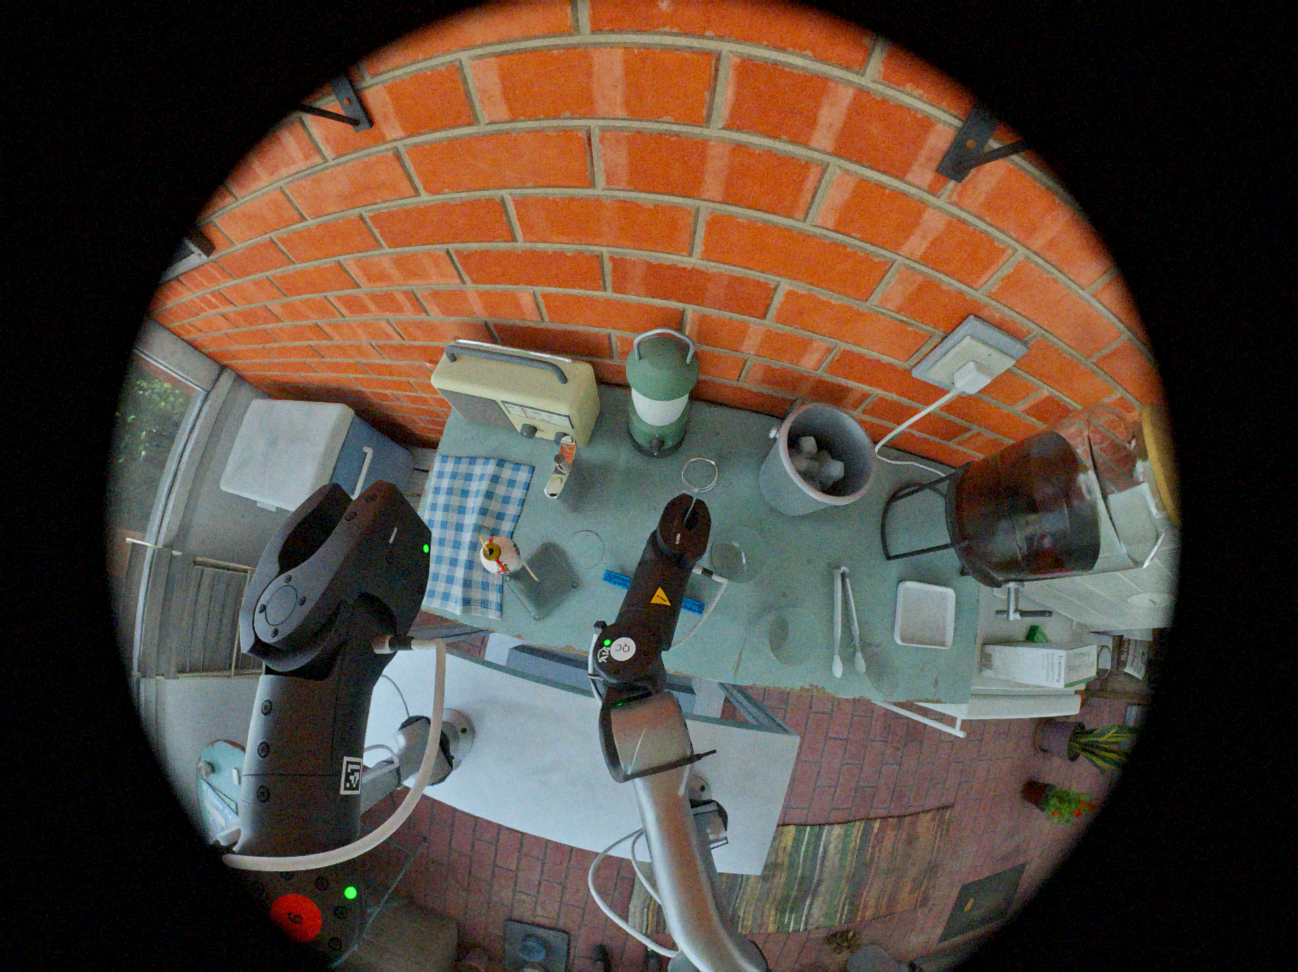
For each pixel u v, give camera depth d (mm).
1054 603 501
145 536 538
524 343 537
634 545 550
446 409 846
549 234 330
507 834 1157
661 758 241
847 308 344
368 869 1073
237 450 702
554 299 432
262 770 99
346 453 770
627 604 358
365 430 821
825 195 232
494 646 1187
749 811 572
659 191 265
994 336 284
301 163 207
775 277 337
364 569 171
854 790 1194
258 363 672
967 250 222
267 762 102
